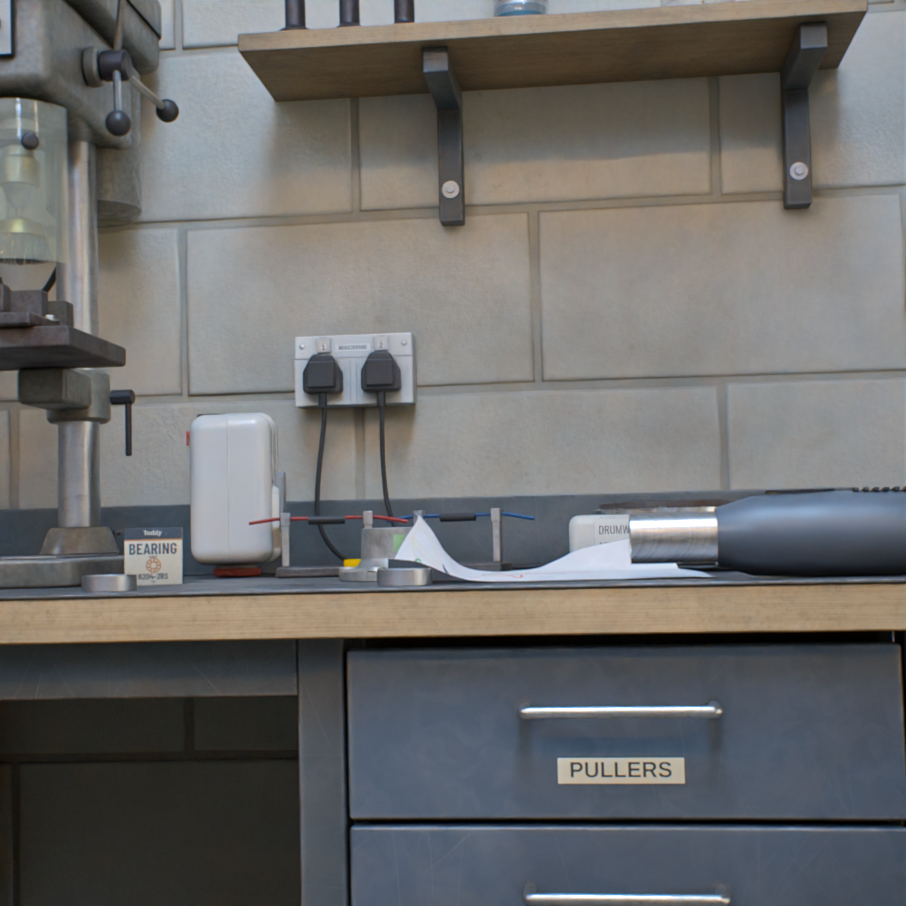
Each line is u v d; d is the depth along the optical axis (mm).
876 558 1189
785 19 1636
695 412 1816
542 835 1194
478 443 1844
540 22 1659
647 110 1842
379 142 1878
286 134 1893
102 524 1870
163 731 1869
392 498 1832
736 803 1179
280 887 1841
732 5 1636
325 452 1864
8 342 1479
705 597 1164
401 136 1876
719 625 1162
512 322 1847
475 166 1862
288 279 1882
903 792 1165
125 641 1217
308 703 1234
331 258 1877
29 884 1877
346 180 1881
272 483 1671
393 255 1869
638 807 1187
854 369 1797
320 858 1226
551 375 1838
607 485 1823
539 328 1846
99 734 1878
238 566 1671
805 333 1806
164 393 1894
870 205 1806
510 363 1845
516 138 1859
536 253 1851
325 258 1878
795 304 1809
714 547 1213
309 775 1230
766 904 1172
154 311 1900
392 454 1855
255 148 1896
